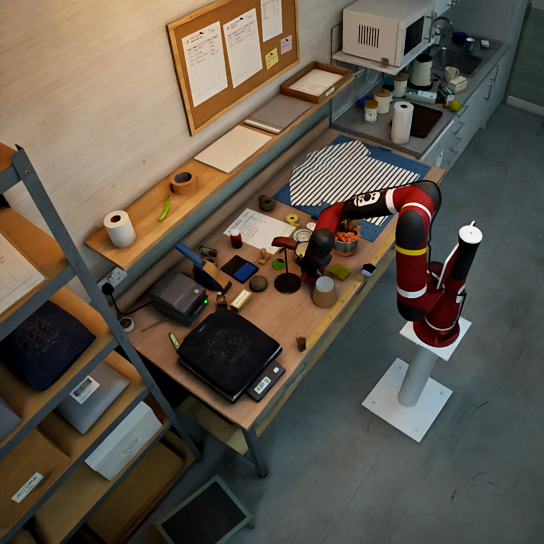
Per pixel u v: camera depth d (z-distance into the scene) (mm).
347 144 2719
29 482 1394
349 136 2787
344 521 2210
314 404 2643
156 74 1623
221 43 1797
